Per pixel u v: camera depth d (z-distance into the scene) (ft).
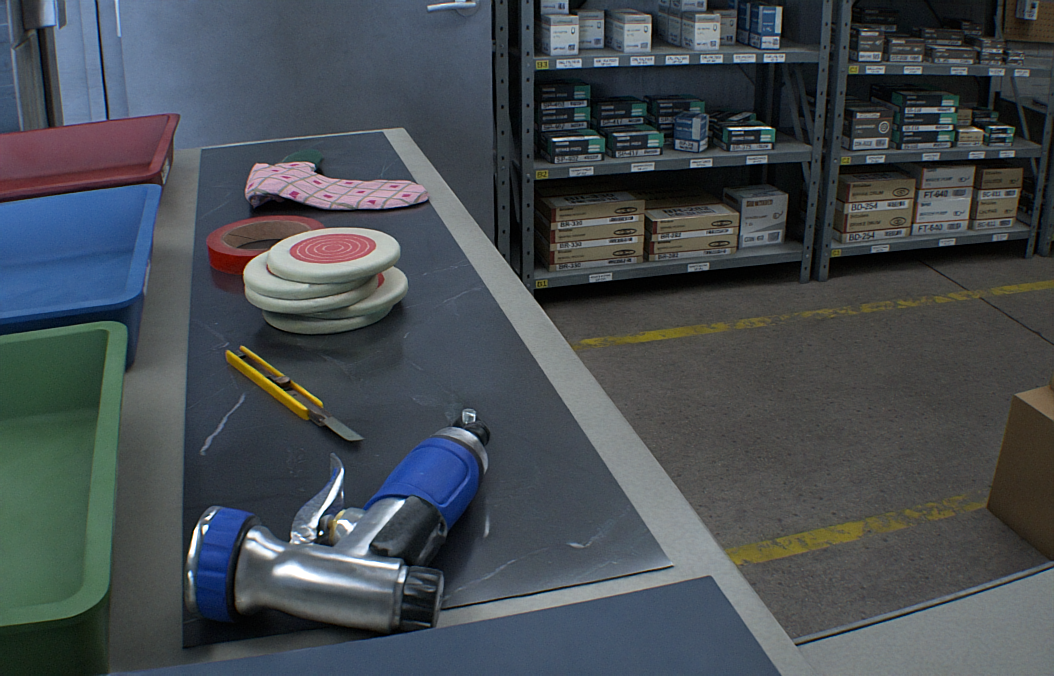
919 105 10.832
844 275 11.456
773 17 9.924
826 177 10.798
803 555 6.743
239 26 7.470
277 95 7.803
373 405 2.099
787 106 11.815
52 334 1.968
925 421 8.369
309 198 3.275
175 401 2.121
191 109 7.586
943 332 10.022
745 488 7.516
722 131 10.497
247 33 7.516
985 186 11.575
